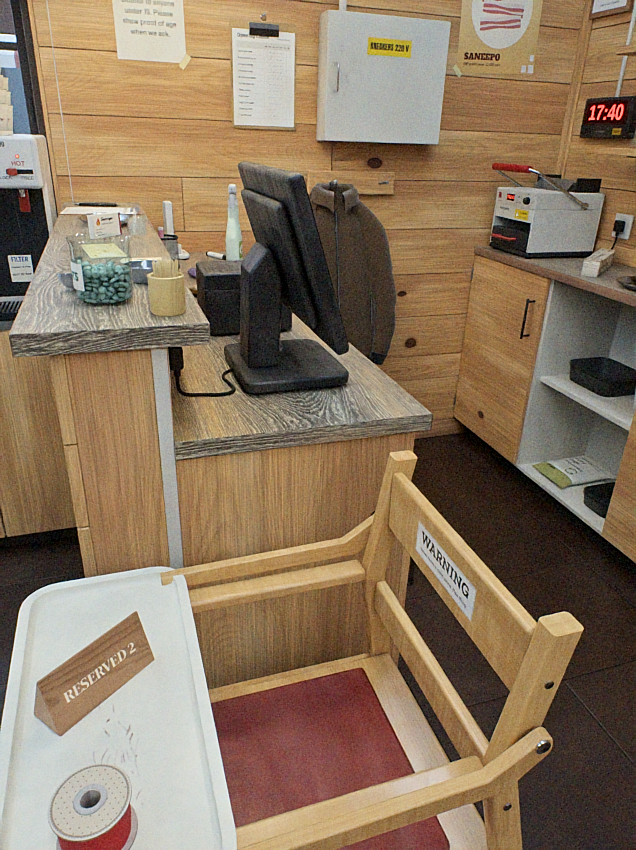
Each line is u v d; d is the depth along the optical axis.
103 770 0.515
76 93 1.917
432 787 0.541
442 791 0.538
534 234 2.272
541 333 2.259
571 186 2.283
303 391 1.051
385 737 0.804
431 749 0.810
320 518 1.016
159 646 0.701
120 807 0.487
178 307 0.829
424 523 0.724
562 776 1.372
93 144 1.988
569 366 2.348
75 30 1.851
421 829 0.698
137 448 0.863
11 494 1.923
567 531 2.241
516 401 2.413
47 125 1.927
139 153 2.040
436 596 1.899
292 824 0.536
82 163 2.001
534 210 2.234
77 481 0.855
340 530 1.040
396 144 2.295
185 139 2.066
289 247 0.915
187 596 0.760
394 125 2.170
